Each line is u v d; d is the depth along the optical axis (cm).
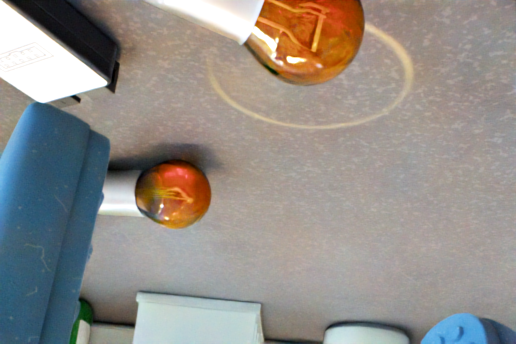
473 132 20.2
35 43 16.8
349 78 18.5
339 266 33.1
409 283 34.3
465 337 12.2
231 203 27.5
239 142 22.6
